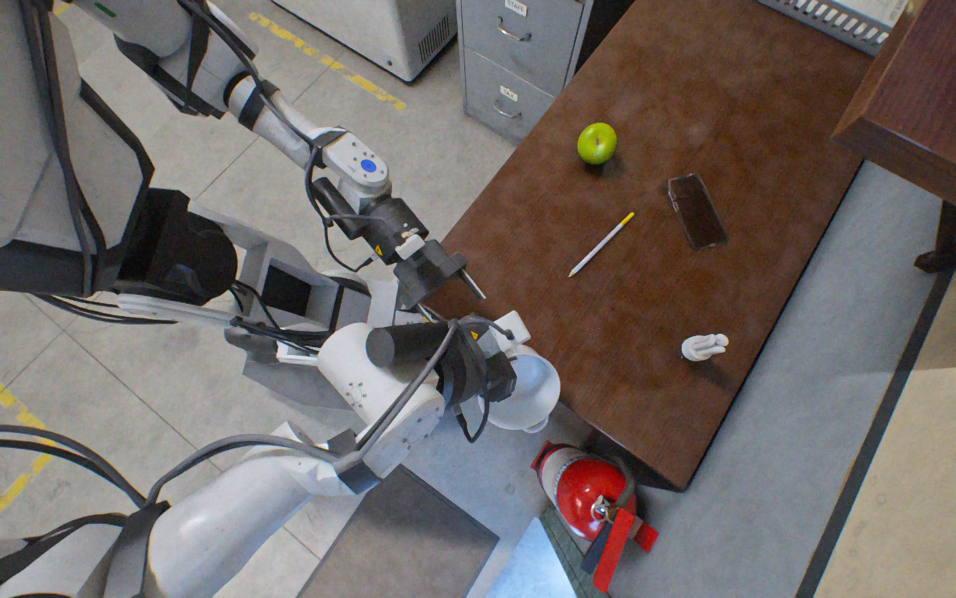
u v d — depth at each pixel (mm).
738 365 722
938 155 266
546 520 1244
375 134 1730
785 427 565
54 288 374
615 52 913
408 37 1573
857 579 363
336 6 1613
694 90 883
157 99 1789
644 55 910
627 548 737
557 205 811
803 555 423
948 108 274
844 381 521
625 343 735
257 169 1689
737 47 914
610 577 561
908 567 334
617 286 764
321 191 558
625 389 713
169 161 1703
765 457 564
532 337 739
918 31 292
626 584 671
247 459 302
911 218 601
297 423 1412
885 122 271
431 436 1397
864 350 523
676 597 549
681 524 639
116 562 254
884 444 419
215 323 590
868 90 289
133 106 1780
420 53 1690
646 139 851
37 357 1483
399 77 1810
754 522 509
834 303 640
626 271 772
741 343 733
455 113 1755
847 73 892
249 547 287
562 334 740
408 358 334
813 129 854
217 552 271
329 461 287
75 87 332
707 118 864
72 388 1451
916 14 298
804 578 406
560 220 802
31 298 1544
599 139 768
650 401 707
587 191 819
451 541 1304
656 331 740
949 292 463
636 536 728
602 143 763
